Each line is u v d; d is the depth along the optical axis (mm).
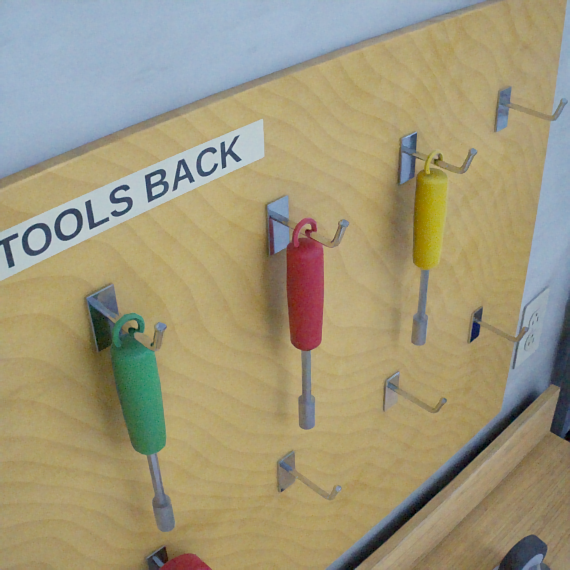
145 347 512
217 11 511
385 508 1004
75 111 466
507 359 1099
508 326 1051
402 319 828
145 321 561
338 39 606
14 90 430
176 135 512
